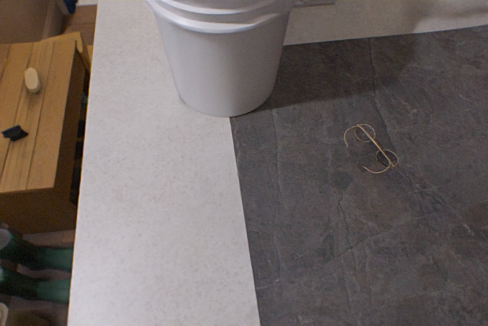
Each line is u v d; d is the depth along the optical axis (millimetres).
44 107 1354
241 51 633
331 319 611
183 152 778
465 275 646
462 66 895
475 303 623
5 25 1633
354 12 999
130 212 710
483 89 858
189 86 752
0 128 1307
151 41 947
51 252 1433
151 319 614
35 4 1945
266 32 621
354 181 740
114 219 703
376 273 648
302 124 812
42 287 1353
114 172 755
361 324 607
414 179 741
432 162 761
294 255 665
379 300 626
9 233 1219
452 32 956
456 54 916
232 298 630
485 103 837
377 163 760
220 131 804
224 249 672
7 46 1515
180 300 629
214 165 761
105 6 1018
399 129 803
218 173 752
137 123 817
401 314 614
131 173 753
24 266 1467
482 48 924
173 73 773
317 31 961
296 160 765
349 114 824
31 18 1881
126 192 732
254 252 668
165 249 673
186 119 821
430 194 724
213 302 627
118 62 910
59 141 1278
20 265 1505
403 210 708
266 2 553
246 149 780
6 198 1225
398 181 739
